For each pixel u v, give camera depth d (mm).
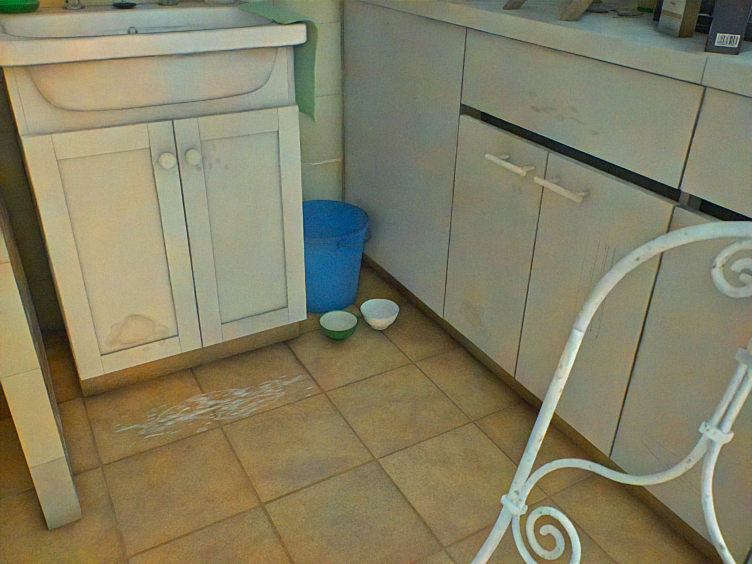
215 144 1427
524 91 1284
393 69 1682
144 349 1549
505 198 1409
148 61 1256
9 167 1607
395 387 1654
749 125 912
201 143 1411
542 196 1314
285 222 1589
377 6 1680
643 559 1228
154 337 1557
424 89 1581
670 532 1283
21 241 1695
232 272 1586
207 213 1479
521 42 1261
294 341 1819
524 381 1497
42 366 1238
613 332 1223
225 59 1328
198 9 1549
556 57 1193
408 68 1621
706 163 982
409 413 1570
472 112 1489
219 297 1598
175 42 1247
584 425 1353
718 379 1049
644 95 1049
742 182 940
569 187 1238
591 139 1165
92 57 1188
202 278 1543
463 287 1628
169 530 1262
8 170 1609
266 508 1313
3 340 1056
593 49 1101
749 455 1031
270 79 1437
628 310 1180
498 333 1543
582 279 1263
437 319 1902
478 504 1333
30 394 1118
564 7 1376
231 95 1395
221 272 1571
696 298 1050
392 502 1333
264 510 1310
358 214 1984
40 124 1252
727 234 535
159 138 1354
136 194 1389
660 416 1171
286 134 1490
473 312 1614
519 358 1494
